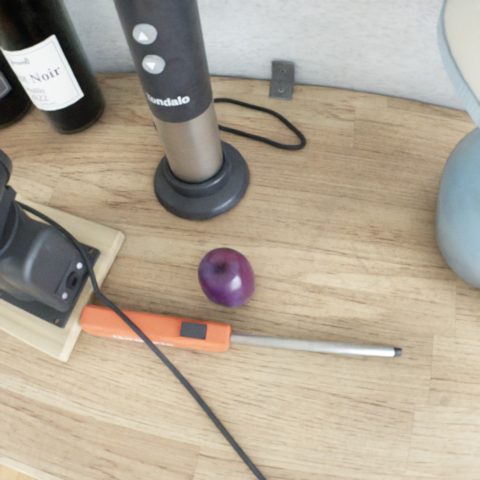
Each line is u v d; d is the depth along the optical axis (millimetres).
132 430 322
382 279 360
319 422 316
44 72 360
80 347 354
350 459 301
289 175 410
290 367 336
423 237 373
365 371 329
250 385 332
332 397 323
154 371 342
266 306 358
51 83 374
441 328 338
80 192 420
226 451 311
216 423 316
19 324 350
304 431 314
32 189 428
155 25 221
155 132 445
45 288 307
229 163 383
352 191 398
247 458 304
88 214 408
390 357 332
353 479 294
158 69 249
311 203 395
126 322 330
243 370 337
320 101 447
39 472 309
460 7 170
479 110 168
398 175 402
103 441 319
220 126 433
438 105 442
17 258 281
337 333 344
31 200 422
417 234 375
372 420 313
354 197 395
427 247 369
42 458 314
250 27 404
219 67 466
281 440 312
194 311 361
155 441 318
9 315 354
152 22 218
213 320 356
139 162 430
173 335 330
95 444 318
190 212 387
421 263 363
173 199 391
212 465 307
